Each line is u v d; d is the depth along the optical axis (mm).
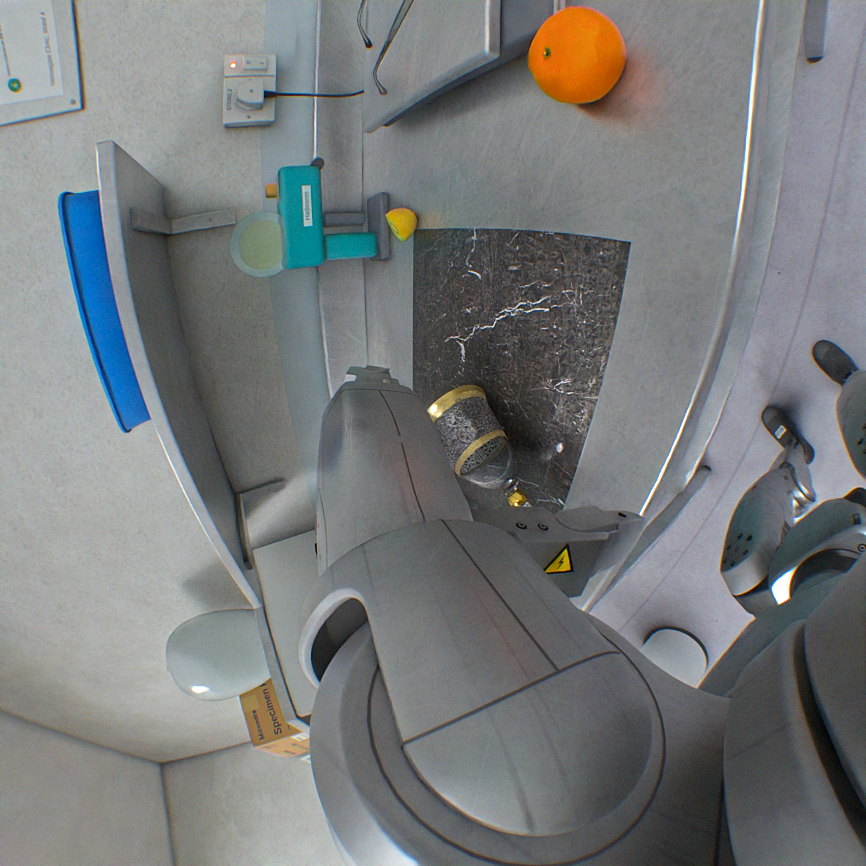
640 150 142
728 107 85
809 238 411
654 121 124
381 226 449
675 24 79
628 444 223
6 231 207
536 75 140
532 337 281
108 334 261
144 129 269
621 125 143
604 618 1372
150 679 744
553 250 232
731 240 120
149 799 767
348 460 82
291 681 492
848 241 331
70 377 372
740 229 113
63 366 356
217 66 271
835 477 475
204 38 232
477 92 226
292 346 598
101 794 560
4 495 334
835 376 431
